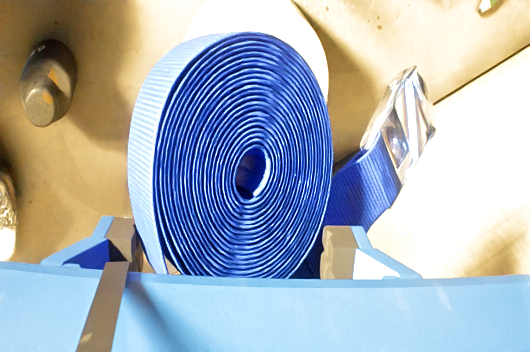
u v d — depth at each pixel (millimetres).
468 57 505
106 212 473
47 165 429
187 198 134
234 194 145
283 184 154
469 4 472
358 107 497
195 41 143
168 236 136
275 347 92
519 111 470
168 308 100
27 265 108
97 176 450
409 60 486
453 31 483
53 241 471
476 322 101
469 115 496
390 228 448
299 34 384
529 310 105
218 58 133
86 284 103
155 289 105
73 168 438
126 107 426
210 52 131
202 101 133
